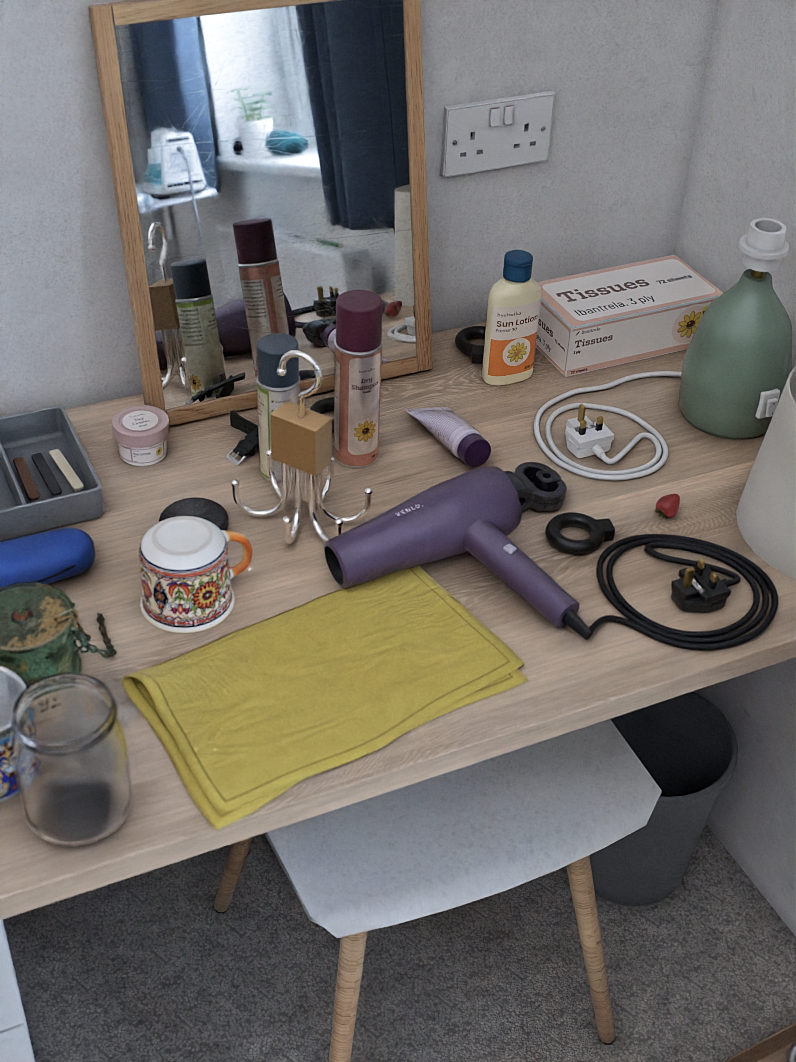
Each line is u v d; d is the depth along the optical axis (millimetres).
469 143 1684
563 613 1366
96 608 1384
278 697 1295
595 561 1469
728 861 2111
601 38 1687
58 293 1581
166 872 2058
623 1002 1917
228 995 1904
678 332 1785
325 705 1289
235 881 1950
